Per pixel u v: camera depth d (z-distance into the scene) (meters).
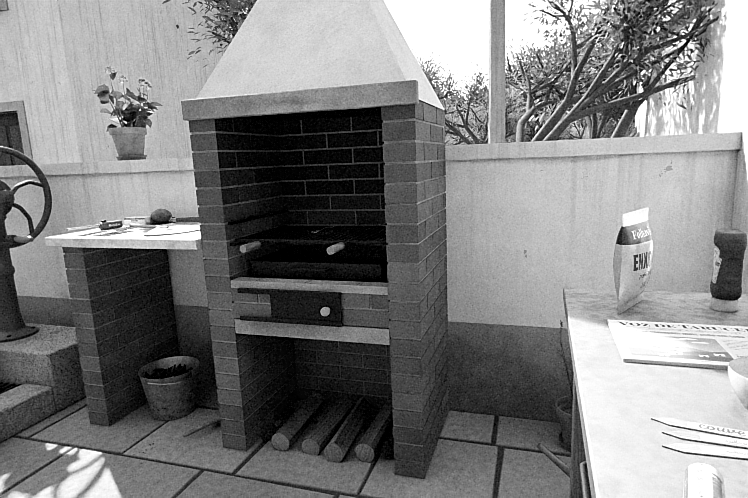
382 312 1.735
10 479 1.908
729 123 1.872
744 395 0.641
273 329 1.882
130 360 2.378
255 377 2.083
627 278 1.030
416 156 1.601
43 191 2.697
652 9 6.071
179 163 2.466
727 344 0.851
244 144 1.973
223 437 2.053
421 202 1.698
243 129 1.964
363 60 1.641
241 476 1.878
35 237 2.638
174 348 2.670
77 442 2.149
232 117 1.770
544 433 2.076
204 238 1.898
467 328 2.205
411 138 1.591
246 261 2.002
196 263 2.578
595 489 0.514
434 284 1.935
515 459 1.908
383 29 1.671
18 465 1.997
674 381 0.741
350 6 1.709
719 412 0.650
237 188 1.933
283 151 2.234
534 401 2.177
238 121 1.931
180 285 2.635
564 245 2.021
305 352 2.392
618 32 6.251
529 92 9.103
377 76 1.611
